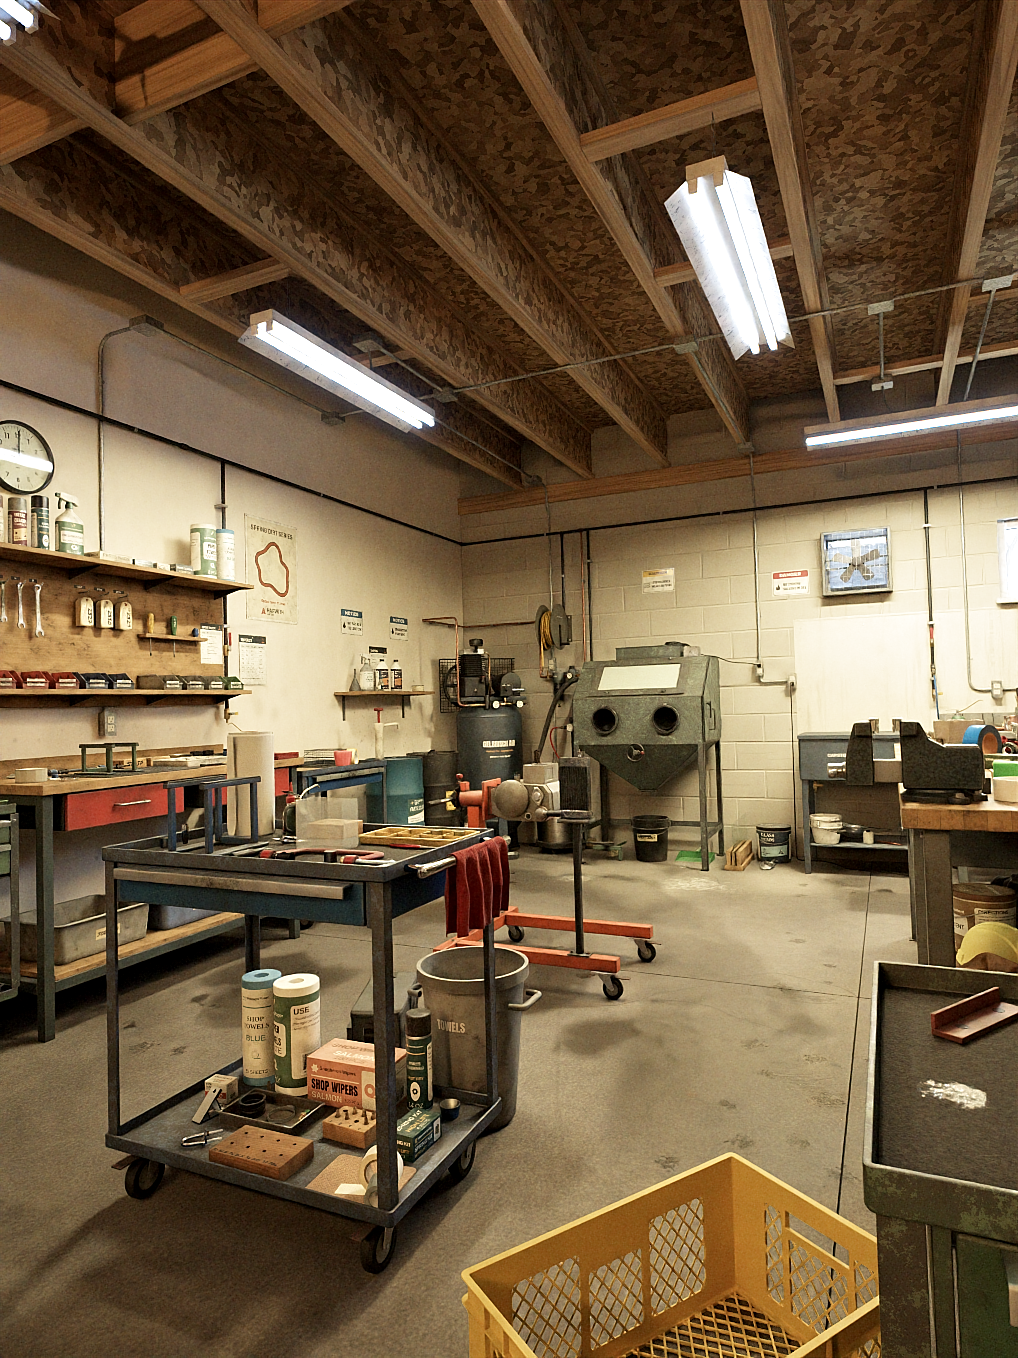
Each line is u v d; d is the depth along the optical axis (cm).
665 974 338.0
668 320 378.5
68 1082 253.6
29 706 335.6
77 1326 152.0
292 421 500.9
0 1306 157.7
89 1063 267.0
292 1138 184.8
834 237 386.0
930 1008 87.1
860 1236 133.8
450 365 437.7
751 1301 152.6
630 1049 266.2
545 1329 148.1
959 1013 82.6
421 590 633.0
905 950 360.7
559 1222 178.5
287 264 322.0
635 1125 218.4
